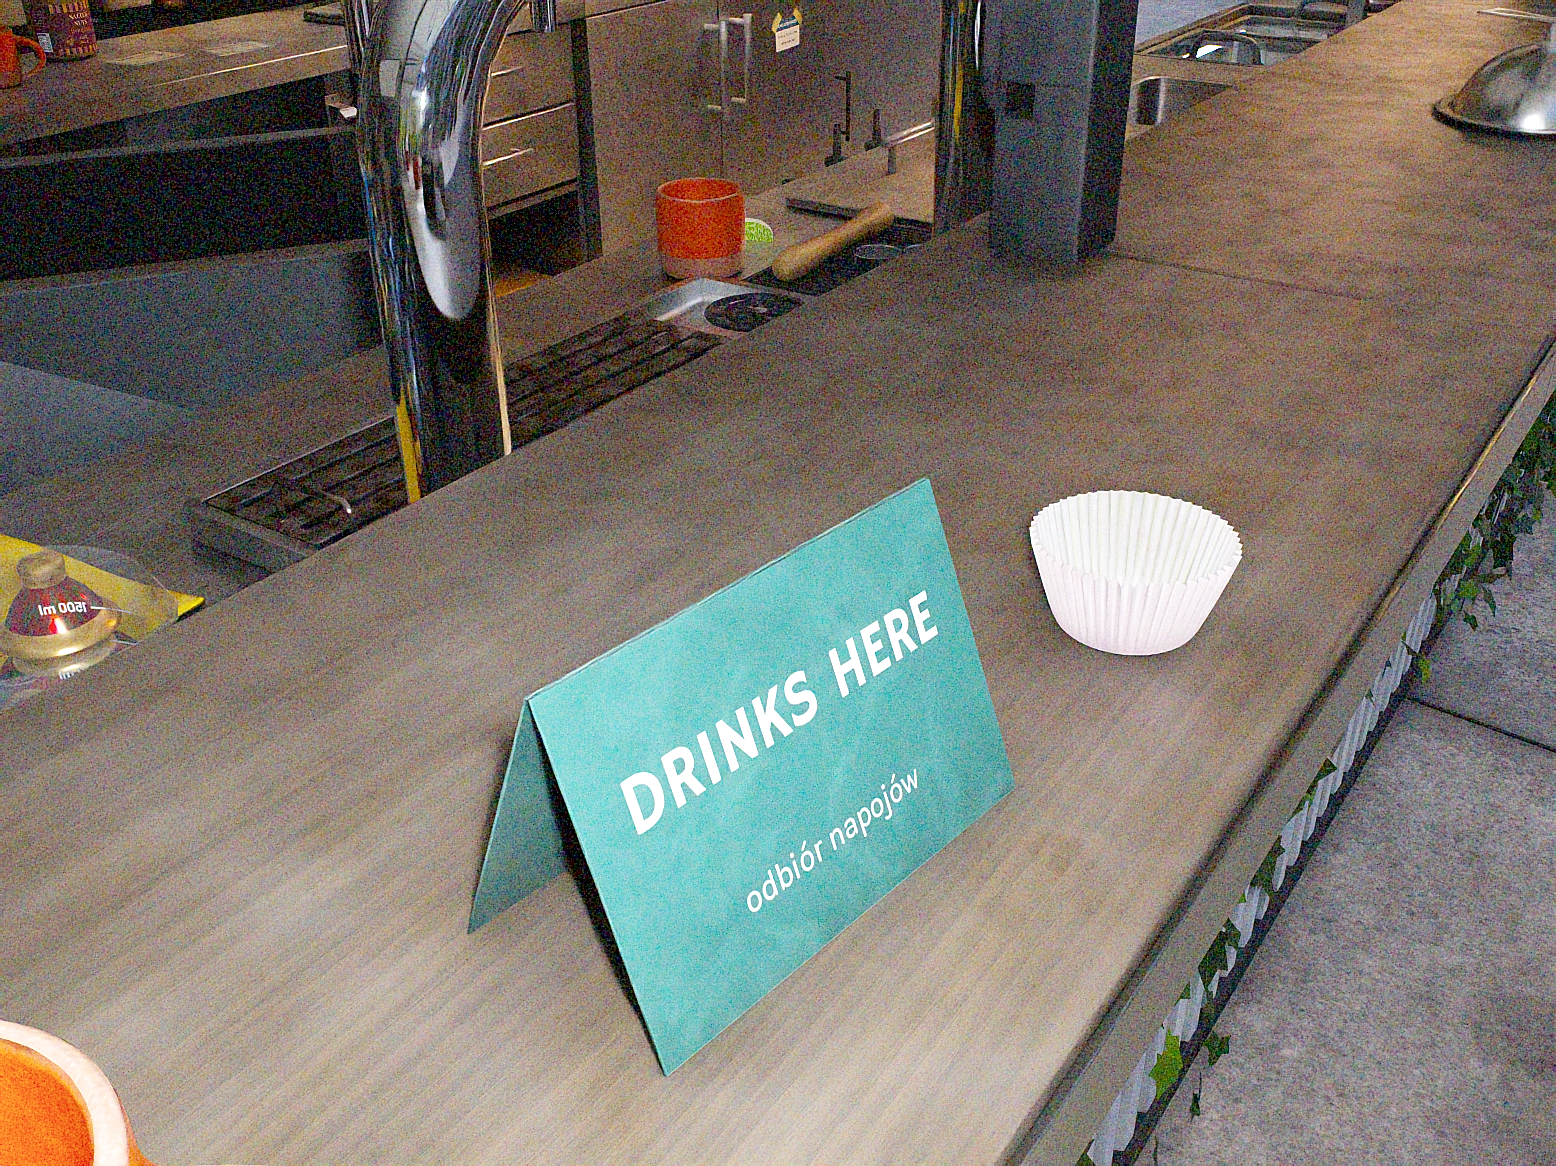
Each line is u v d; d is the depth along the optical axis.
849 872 0.408
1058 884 0.422
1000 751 0.455
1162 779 0.464
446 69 0.699
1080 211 0.889
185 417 1.638
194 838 0.443
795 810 0.395
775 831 0.390
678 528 0.611
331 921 0.412
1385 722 2.352
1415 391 0.728
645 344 1.278
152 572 0.997
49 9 2.486
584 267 1.548
